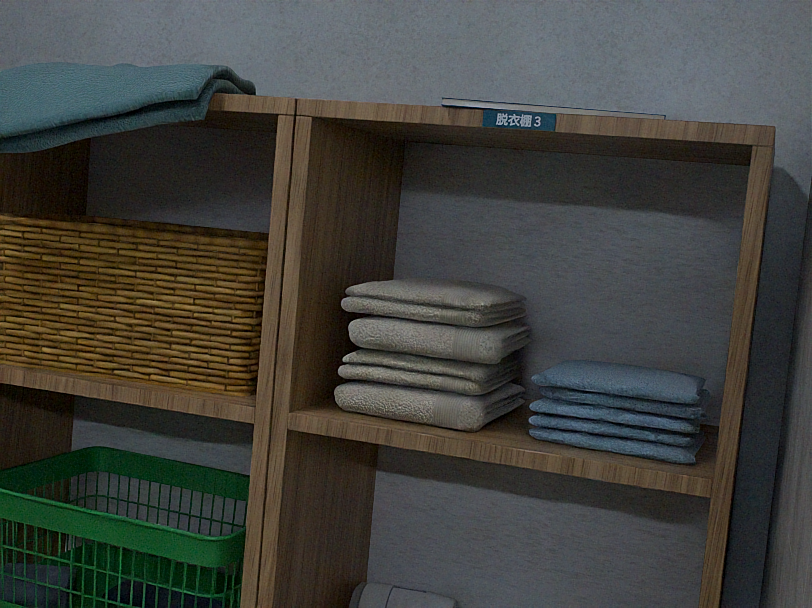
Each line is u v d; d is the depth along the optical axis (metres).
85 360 1.219
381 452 1.395
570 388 1.065
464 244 1.345
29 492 1.466
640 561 1.298
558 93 1.316
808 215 1.156
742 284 0.964
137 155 1.484
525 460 1.036
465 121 1.036
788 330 1.248
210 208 1.453
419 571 1.388
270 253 1.109
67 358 1.222
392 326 1.115
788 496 0.825
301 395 1.140
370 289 1.127
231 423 1.462
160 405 1.160
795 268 1.241
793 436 0.864
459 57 1.352
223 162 1.443
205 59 1.464
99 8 1.511
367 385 1.135
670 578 1.288
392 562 1.399
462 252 1.346
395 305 1.117
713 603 0.988
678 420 1.046
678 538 1.282
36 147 1.134
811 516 0.536
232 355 1.171
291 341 1.107
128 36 1.499
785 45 1.231
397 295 1.115
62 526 1.237
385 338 1.114
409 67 1.373
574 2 1.303
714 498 0.983
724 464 0.978
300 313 1.114
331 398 1.214
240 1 1.442
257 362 1.194
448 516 1.372
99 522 1.216
